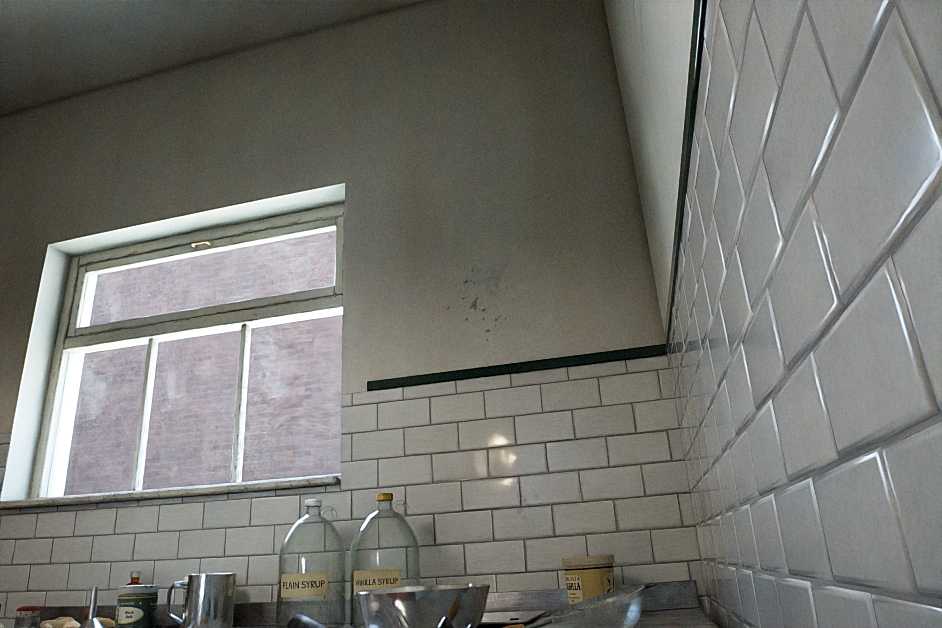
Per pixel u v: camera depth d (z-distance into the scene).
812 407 0.441
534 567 1.545
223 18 2.282
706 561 1.341
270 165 2.187
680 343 1.264
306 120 2.218
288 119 2.241
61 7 2.172
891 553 0.328
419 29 2.239
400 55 2.217
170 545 1.793
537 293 1.791
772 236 0.484
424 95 2.130
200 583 1.373
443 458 1.692
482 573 1.570
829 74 0.329
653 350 1.652
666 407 1.600
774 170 0.451
